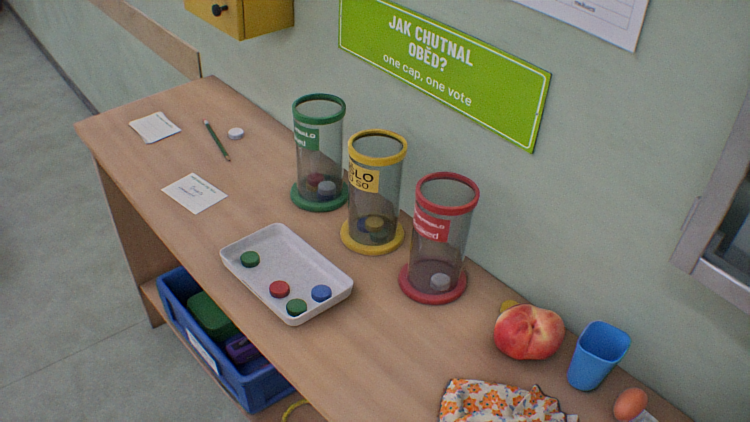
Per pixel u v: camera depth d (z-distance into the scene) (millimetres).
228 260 987
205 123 1295
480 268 1004
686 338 735
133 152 1216
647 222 716
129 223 1533
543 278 908
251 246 1012
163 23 1604
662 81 618
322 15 1037
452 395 791
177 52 1592
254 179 1161
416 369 845
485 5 762
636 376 835
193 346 1495
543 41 720
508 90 793
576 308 879
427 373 840
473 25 794
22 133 2618
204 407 1611
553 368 849
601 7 630
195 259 992
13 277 1929
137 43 1842
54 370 1653
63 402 1569
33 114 2748
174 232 1039
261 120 1320
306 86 1179
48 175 2380
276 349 862
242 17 1030
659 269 730
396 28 903
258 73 1304
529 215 874
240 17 1027
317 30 1068
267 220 1074
